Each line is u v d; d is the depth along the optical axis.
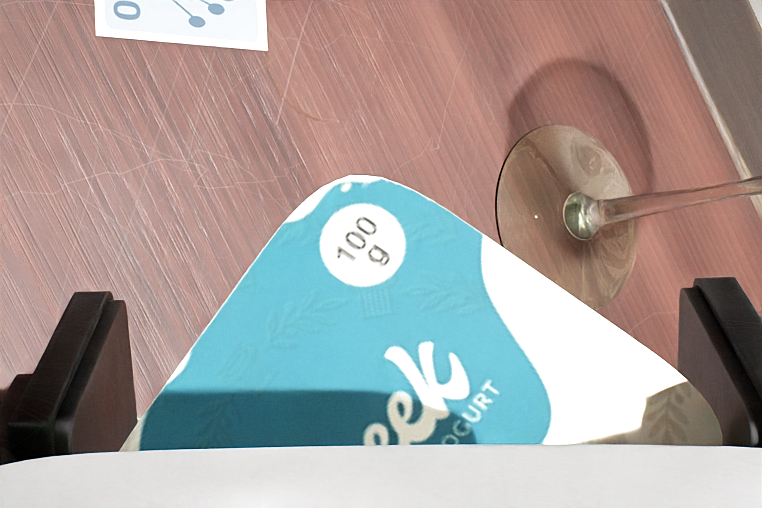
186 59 0.486
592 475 0.121
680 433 0.167
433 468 0.123
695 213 0.611
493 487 0.120
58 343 0.179
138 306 0.458
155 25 0.481
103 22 0.470
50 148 0.451
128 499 0.122
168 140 0.476
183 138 0.479
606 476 0.120
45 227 0.445
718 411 0.170
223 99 0.491
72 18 0.465
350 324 0.167
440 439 0.169
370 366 0.168
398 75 0.536
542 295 0.165
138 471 0.126
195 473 0.125
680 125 0.617
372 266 0.165
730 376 0.163
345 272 0.166
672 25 0.628
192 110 0.483
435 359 0.167
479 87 0.557
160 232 0.467
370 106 0.526
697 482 0.119
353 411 0.169
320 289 0.166
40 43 0.457
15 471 0.128
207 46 0.491
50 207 0.447
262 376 0.169
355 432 0.169
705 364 0.176
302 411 0.169
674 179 0.608
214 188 0.482
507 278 0.165
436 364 0.167
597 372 0.166
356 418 0.169
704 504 0.116
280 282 0.166
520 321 0.166
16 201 0.442
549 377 0.167
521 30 0.576
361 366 0.168
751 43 0.653
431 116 0.541
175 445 0.171
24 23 0.455
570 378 0.166
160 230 0.467
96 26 0.468
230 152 0.488
